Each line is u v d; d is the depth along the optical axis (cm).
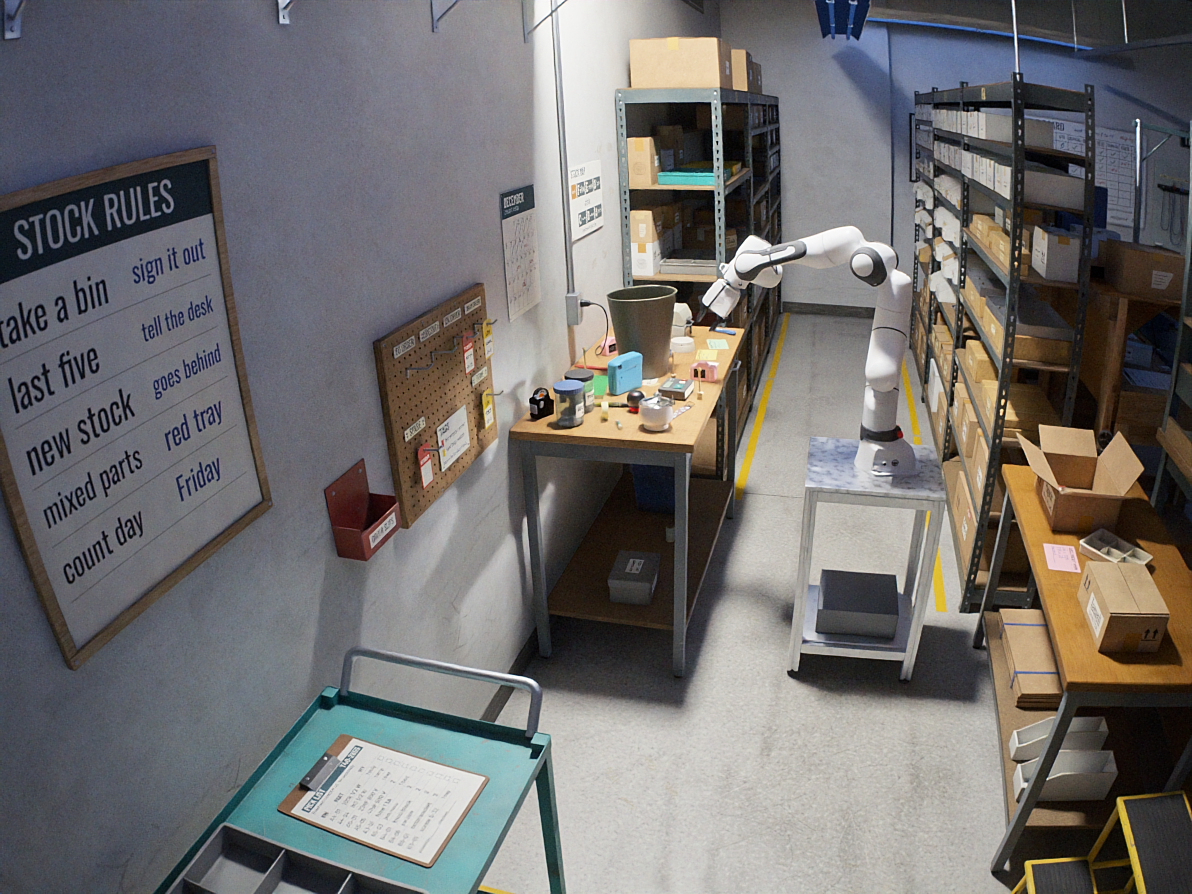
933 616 297.1
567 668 288.6
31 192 84.3
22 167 83.4
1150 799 140.2
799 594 260.9
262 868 115.9
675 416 257.7
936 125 415.8
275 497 148.6
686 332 329.5
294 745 144.9
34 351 90.2
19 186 83.6
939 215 419.1
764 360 590.2
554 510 306.1
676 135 400.9
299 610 158.0
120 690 110.2
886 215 647.2
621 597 288.4
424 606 211.4
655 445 242.7
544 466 291.7
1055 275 241.0
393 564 194.4
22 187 84.2
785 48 612.1
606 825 220.0
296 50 135.2
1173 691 142.2
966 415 330.8
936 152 412.7
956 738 235.0
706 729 254.5
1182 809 134.1
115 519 107.9
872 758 233.3
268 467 145.9
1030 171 227.4
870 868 193.7
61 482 97.1
